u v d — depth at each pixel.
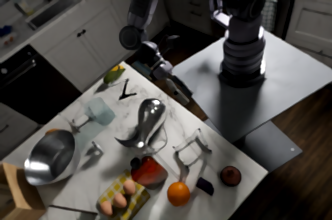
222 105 0.863
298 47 1.552
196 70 1.019
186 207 0.644
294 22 1.428
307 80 0.808
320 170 1.353
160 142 0.802
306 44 1.477
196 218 0.619
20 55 1.796
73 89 2.318
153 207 0.675
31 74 1.942
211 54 1.049
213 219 0.604
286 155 1.453
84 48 2.158
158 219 0.650
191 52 2.371
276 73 0.869
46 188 0.845
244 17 0.637
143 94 0.974
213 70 0.985
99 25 2.127
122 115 0.941
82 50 2.155
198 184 0.654
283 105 0.781
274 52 0.934
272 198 1.348
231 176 0.600
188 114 0.834
